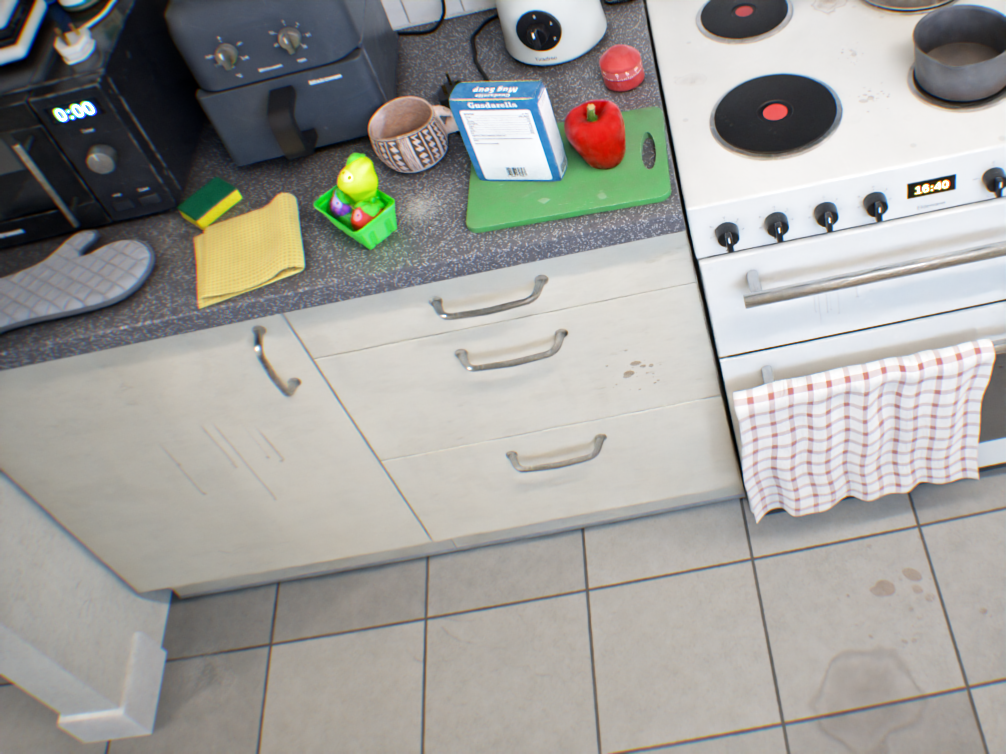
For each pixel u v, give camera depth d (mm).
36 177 1506
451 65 1790
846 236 1535
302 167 1671
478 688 1993
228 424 1731
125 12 1582
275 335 1593
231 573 2062
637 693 1937
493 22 1858
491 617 2090
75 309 1509
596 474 1949
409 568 2196
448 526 2020
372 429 1782
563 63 1738
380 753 1935
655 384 1780
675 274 1597
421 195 1573
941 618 1933
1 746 2055
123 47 1548
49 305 1512
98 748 2023
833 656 1921
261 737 1991
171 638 2171
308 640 2119
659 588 2073
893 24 1677
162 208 1630
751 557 2085
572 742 1894
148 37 1633
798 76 1615
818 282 1520
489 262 1481
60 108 1478
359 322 1594
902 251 1571
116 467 1782
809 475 1846
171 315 1491
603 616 2053
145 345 1577
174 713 2052
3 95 1487
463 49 1817
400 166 1586
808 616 1982
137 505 1867
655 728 1887
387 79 1695
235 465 1812
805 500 1895
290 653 2105
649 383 1776
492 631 2069
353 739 1962
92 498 1838
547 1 1652
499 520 2024
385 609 2140
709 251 1534
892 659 1898
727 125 1565
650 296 1625
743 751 1832
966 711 1811
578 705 1939
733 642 1973
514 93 1432
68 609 1888
